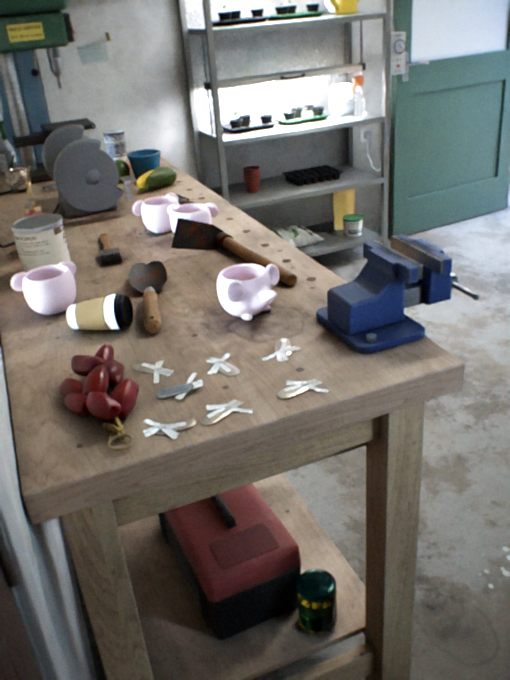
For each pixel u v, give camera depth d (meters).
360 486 2.106
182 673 1.294
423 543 1.871
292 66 3.603
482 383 2.581
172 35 3.328
